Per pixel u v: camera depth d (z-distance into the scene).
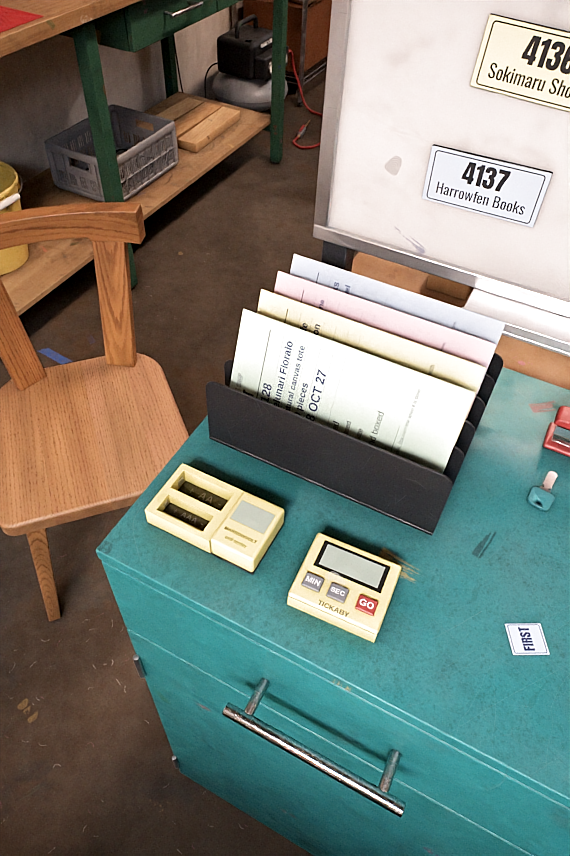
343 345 0.530
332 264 0.701
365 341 0.555
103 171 1.916
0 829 1.159
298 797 0.830
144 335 2.093
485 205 0.558
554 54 0.459
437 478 0.510
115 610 1.449
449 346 0.557
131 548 0.546
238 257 2.417
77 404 1.265
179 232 2.517
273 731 0.531
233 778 0.956
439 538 0.565
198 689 0.697
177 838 1.160
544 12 0.448
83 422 1.233
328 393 0.555
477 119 0.517
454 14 0.475
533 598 0.529
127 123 2.448
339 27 0.514
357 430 0.557
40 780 1.214
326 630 0.503
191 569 0.535
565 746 0.452
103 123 1.805
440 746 0.474
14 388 1.287
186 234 2.509
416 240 0.618
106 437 1.210
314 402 0.565
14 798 1.193
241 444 0.612
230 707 0.542
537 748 0.451
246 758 0.819
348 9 0.502
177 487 0.579
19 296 1.887
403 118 0.545
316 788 0.749
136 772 1.230
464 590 0.531
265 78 2.937
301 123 3.244
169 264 2.368
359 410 0.548
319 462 0.572
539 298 0.592
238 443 0.614
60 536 1.573
